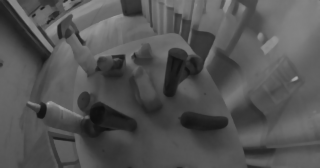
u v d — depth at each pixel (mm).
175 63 201
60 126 156
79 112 296
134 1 1886
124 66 352
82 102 282
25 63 967
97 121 142
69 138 397
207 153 244
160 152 252
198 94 325
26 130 762
